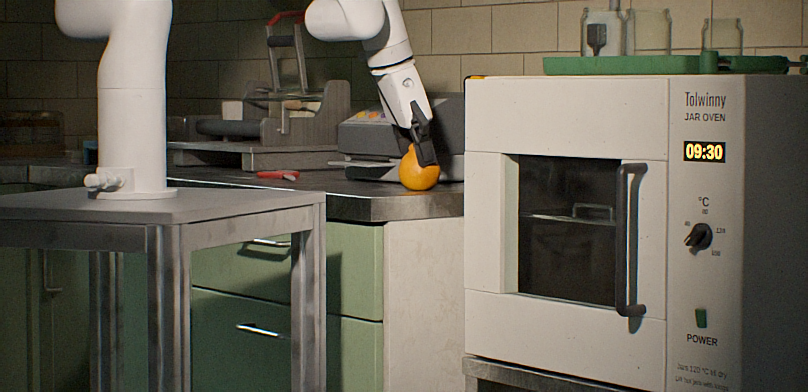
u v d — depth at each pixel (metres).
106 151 2.280
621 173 2.251
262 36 4.061
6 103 4.269
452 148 2.909
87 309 3.422
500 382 2.547
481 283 2.580
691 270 2.218
